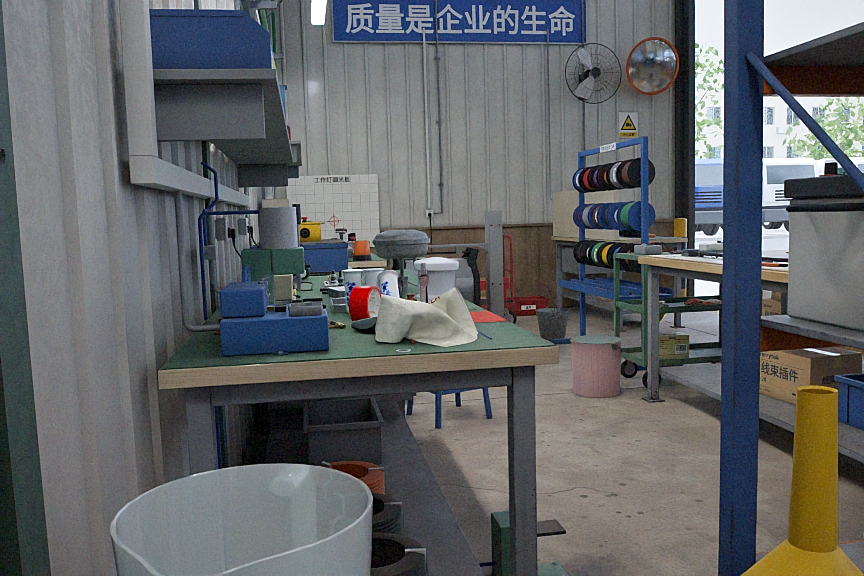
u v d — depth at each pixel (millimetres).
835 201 1046
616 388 4550
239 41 1468
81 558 1018
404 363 1500
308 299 2053
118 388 1264
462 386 1566
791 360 3497
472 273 5612
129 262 1386
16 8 873
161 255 1690
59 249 993
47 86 972
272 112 1905
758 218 1140
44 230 938
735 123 1123
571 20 8523
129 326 1363
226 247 3025
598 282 6031
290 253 1992
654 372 4369
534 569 1634
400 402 3878
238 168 3600
